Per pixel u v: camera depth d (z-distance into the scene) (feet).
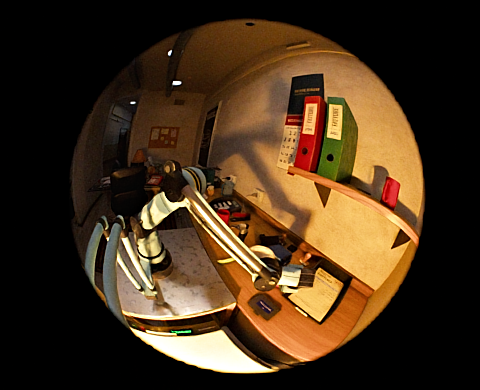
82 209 2.333
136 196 3.578
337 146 1.068
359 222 1.521
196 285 1.216
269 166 3.299
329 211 2.041
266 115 3.224
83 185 2.557
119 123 7.395
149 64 1.892
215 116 6.400
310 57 1.423
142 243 0.952
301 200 2.568
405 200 0.664
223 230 0.594
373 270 1.052
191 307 0.897
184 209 4.284
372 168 1.279
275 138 3.051
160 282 1.045
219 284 1.323
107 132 5.164
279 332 0.767
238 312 1.398
